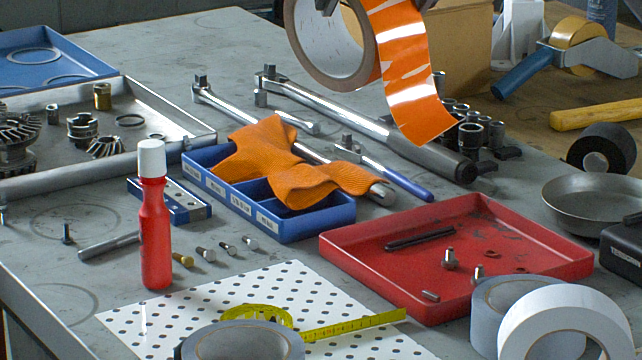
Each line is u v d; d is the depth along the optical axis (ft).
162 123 6.465
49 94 6.608
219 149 6.000
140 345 4.678
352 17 7.612
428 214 5.513
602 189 5.722
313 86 6.949
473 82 7.804
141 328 4.780
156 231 4.940
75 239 5.400
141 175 4.881
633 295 5.016
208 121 6.518
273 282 5.084
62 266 5.197
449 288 5.035
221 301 4.954
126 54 7.374
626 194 5.691
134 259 5.251
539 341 4.515
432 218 5.531
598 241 5.406
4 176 5.794
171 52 7.407
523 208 5.674
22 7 14.993
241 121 6.451
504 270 5.163
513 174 5.982
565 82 8.020
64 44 7.312
